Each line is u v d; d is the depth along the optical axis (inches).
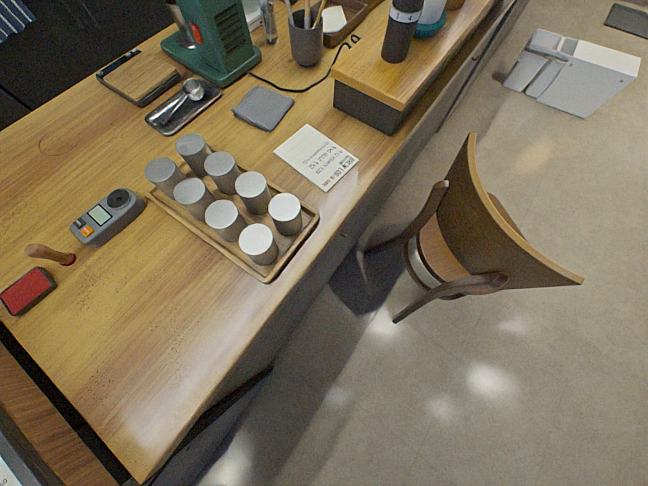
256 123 20.01
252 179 15.25
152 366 13.72
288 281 15.56
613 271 52.36
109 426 12.68
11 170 18.63
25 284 14.96
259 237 13.79
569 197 59.21
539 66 65.67
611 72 59.00
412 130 20.45
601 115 69.41
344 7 26.43
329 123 20.60
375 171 18.78
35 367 14.33
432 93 22.01
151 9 57.45
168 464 13.69
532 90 70.59
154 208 17.47
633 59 59.82
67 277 15.58
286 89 21.82
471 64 43.04
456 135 66.35
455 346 46.67
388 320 48.37
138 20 56.64
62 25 47.77
